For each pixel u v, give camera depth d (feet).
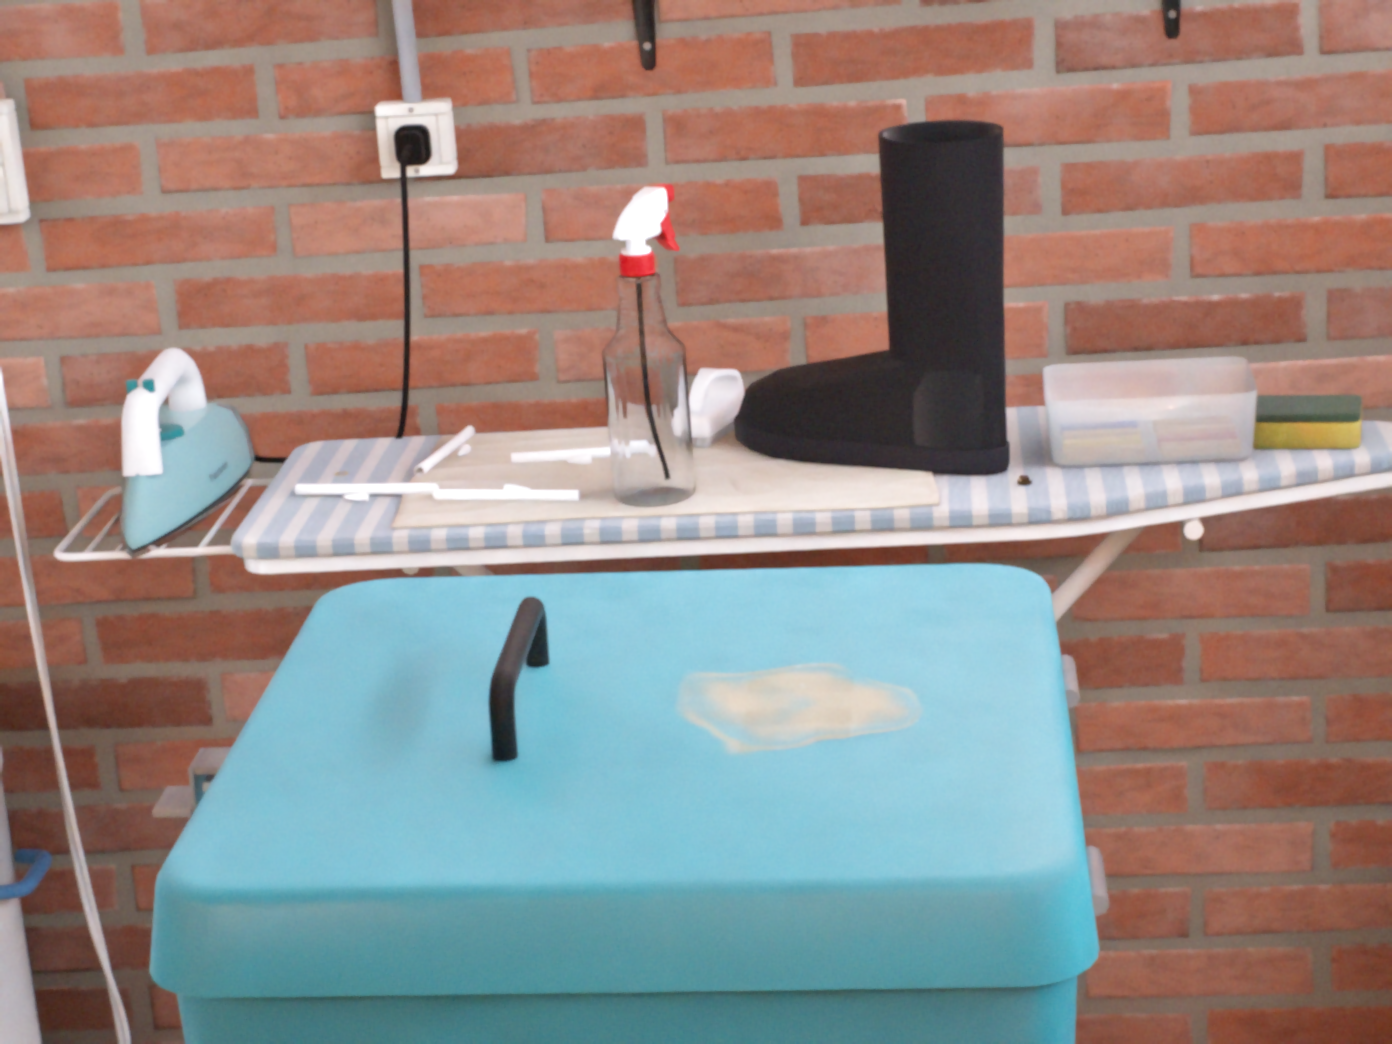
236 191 10.039
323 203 10.026
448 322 10.124
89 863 10.839
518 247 10.027
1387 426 9.221
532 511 8.971
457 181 9.973
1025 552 10.215
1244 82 9.682
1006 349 10.002
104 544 10.459
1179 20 9.625
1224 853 10.494
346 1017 4.028
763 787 4.229
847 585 5.054
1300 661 10.262
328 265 10.094
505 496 9.085
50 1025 11.046
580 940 3.947
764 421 9.318
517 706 4.586
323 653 4.862
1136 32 9.652
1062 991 3.980
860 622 4.873
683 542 8.835
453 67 9.846
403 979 3.976
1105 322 9.946
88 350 10.247
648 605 5.008
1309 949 10.588
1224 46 9.645
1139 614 10.253
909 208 8.769
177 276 10.144
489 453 9.622
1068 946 3.925
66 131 10.019
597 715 4.532
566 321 10.093
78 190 10.072
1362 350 9.924
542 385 10.167
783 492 8.980
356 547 8.885
